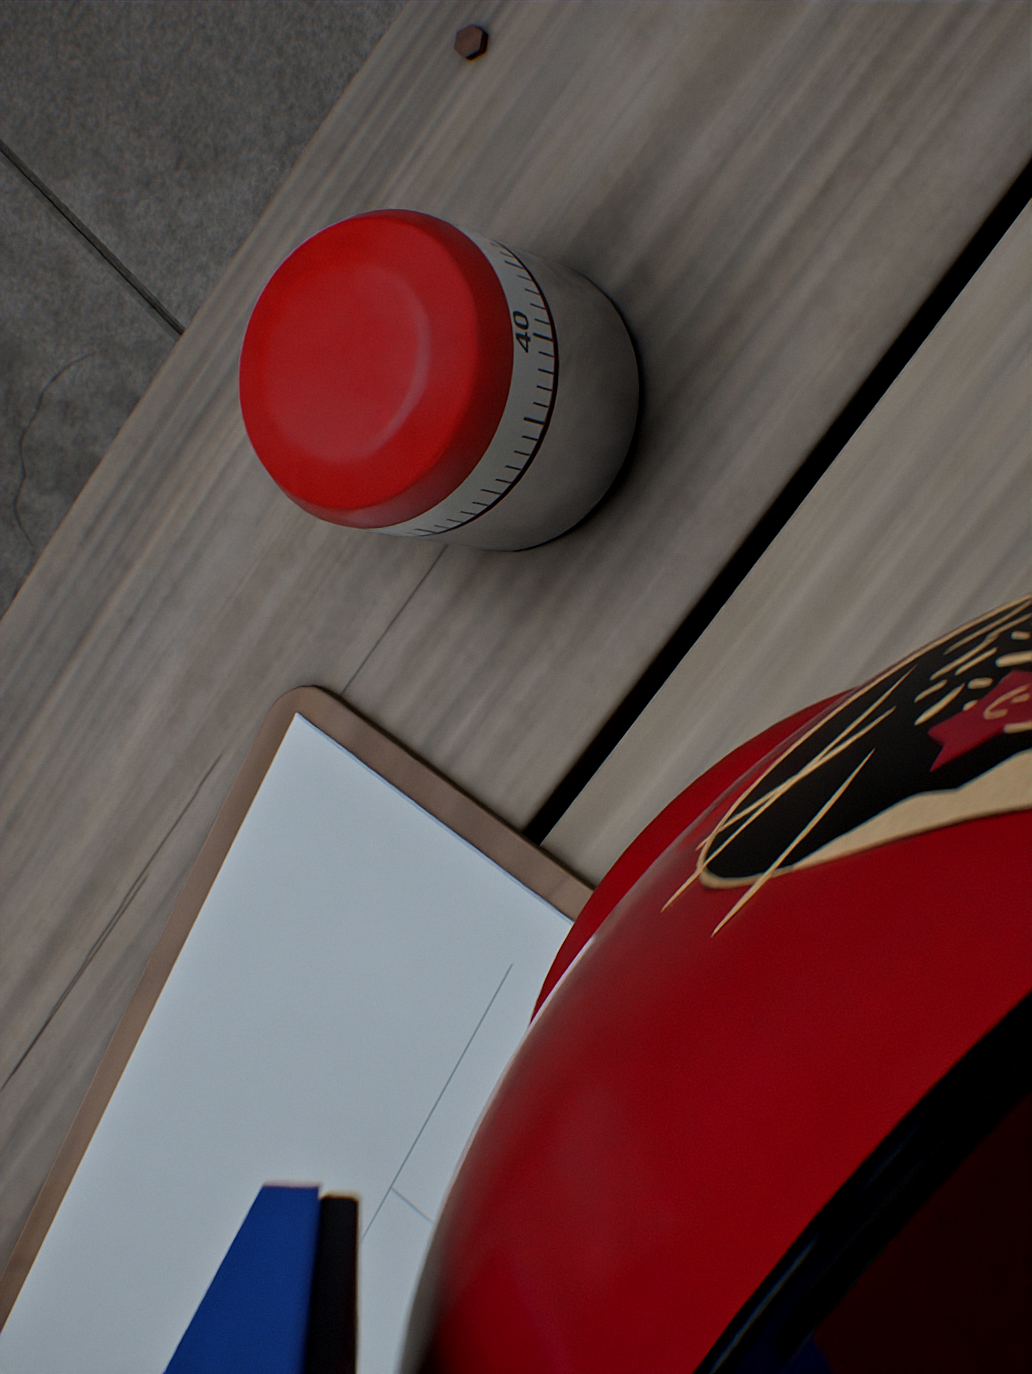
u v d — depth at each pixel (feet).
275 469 1.436
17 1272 1.773
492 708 1.572
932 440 1.411
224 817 1.676
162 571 1.737
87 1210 1.729
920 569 1.411
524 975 1.528
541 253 1.569
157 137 5.026
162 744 1.729
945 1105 0.270
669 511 1.506
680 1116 0.309
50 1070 1.778
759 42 1.486
